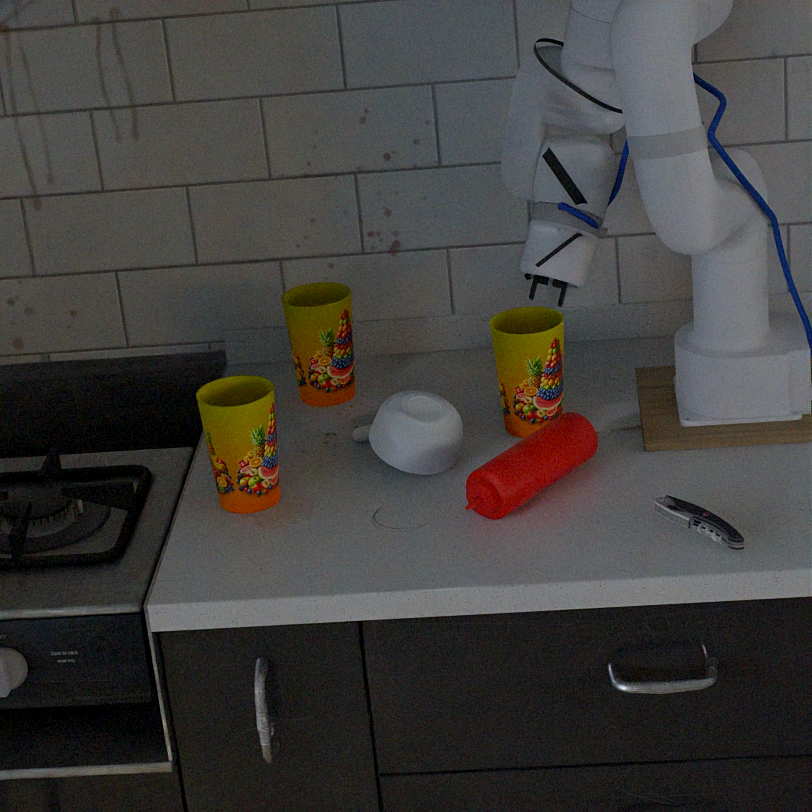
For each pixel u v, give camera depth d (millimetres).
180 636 2013
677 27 1992
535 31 2324
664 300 2449
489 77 2349
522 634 1991
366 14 2326
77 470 2334
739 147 2367
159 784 2086
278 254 2451
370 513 2111
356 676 2021
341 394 2366
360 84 2360
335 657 2013
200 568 2036
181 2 2332
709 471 2127
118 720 2132
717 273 2164
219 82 2368
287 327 2350
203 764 2074
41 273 2478
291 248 2447
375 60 2348
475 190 2405
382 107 2370
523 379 2205
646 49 1996
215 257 2457
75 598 2077
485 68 2345
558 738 2038
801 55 2319
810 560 1937
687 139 2017
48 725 2136
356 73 2355
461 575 1974
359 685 2025
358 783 2073
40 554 2173
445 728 2040
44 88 2382
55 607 2065
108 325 2501
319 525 2097
